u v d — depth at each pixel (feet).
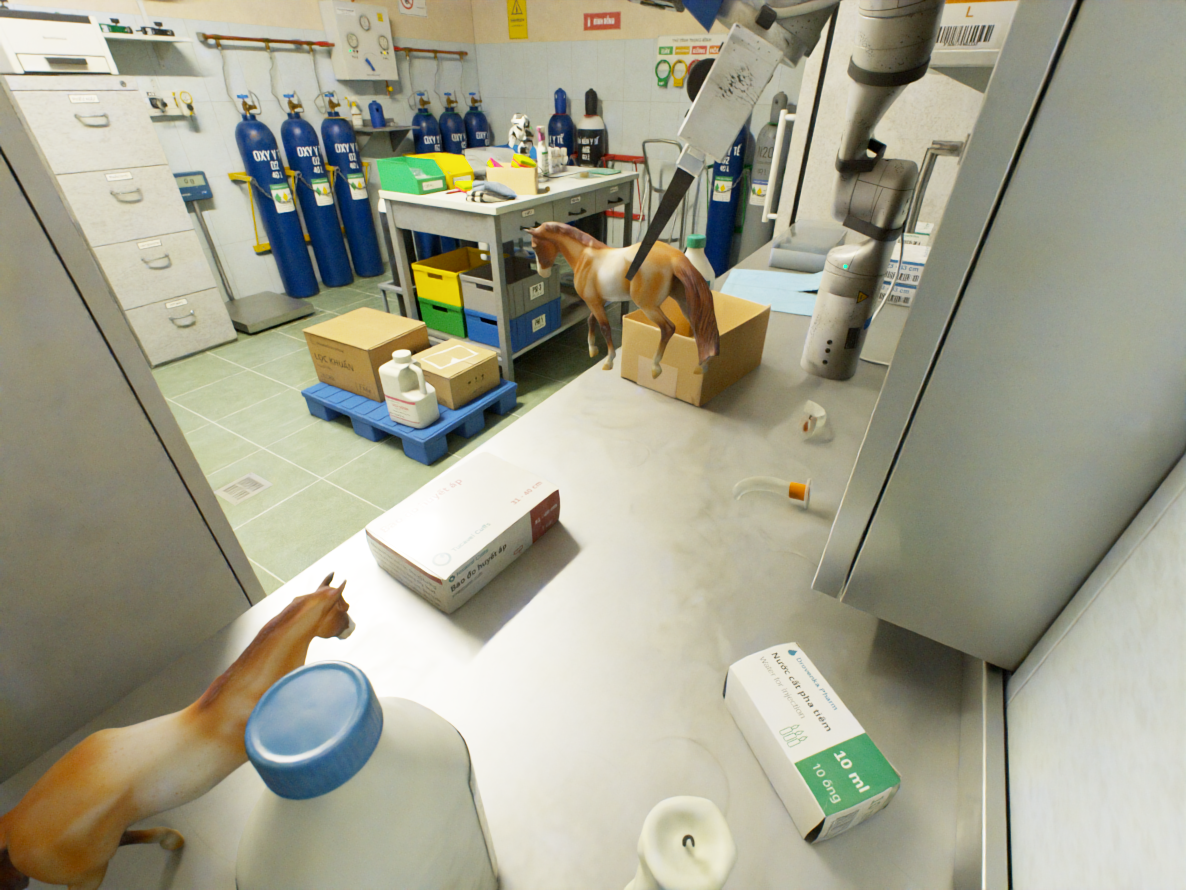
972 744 1.248
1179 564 0.842
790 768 1.155
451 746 0.806
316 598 1.080
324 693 0.651
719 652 1.542
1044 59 0.795
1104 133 0.800
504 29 14.943
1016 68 0.815
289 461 7.269
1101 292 0.887
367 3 12.684
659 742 1.330
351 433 7.855
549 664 1.505
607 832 1.169
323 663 0.683
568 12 13.851
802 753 1.160
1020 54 0.805
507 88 15.738
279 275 12.834
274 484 6.848
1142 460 0.968
